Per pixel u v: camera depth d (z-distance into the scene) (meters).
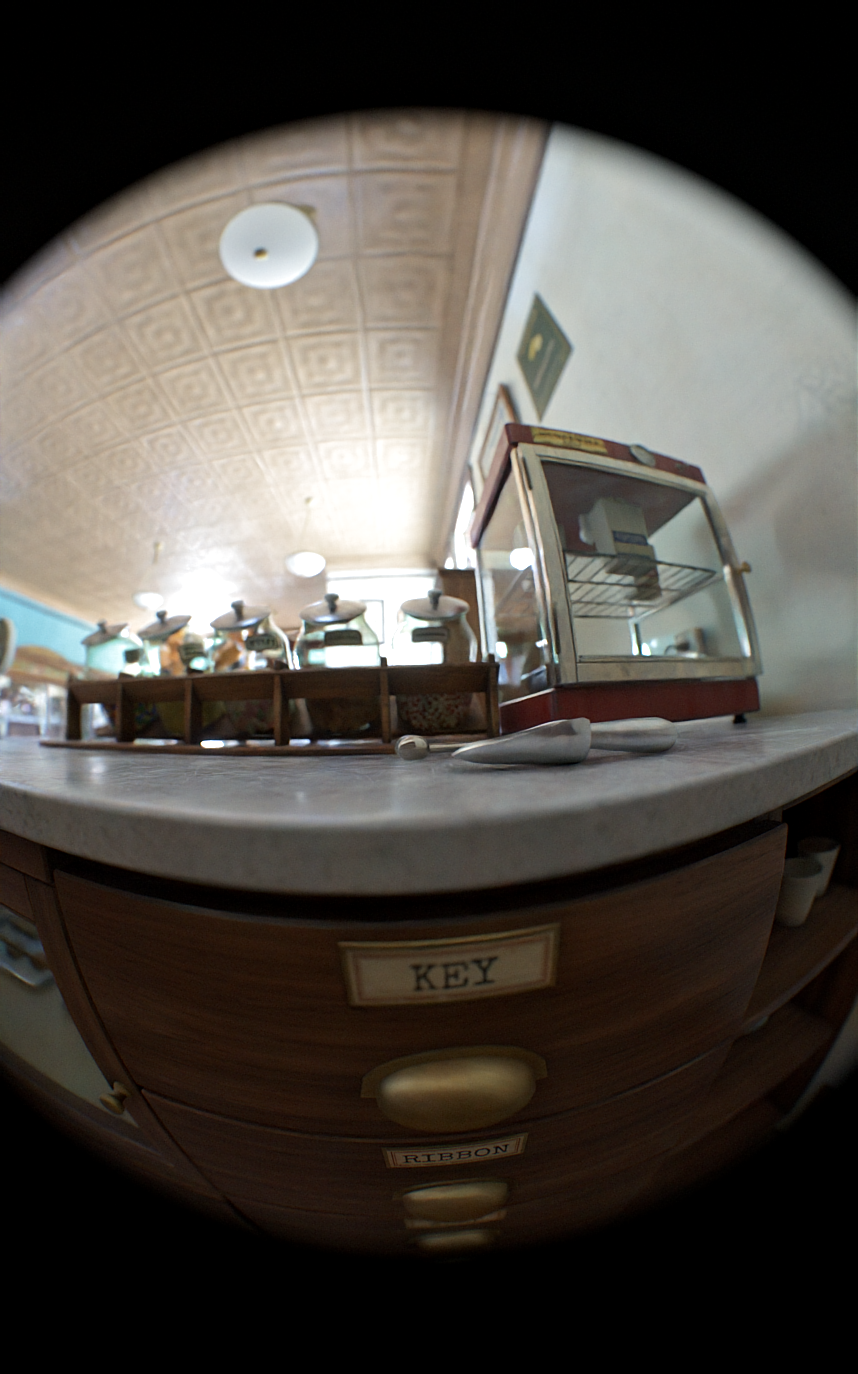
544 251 0.764
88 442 1.976
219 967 0.107
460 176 0.565
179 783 0.168
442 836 0.109
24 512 2.384
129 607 6.123
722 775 0.119
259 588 6.291
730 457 0.461
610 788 0.126
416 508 4.234
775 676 0.454
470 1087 0.089
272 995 0.107
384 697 0.510
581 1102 0.100
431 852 0.108
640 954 0.117
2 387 0.861
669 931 0.119
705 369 0.423
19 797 0.097
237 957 0.108
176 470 2.825
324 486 3.632
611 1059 0.106
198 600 6.448
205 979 0.105
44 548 3.236
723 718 0.595
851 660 0.288
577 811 0.113
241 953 0.109
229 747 0.428
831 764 0.123
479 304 1.502
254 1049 0.100
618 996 0.113
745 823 0.149
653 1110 0.096
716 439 0.480
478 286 1.357
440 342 1.877
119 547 3.919
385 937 0.115
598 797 0.116
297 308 1.446
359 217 0.827
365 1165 0.084
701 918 0.120
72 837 0.098
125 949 0.103
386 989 0.109
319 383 2.193
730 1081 0.162
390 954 0.112
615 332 0.648
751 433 0.386
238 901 0.124
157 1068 0.089
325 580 6.286
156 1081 0.086
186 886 0.130
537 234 0.736
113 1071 0.084
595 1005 0.112
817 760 0.123
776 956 0.195
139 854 0.100
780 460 0.346
